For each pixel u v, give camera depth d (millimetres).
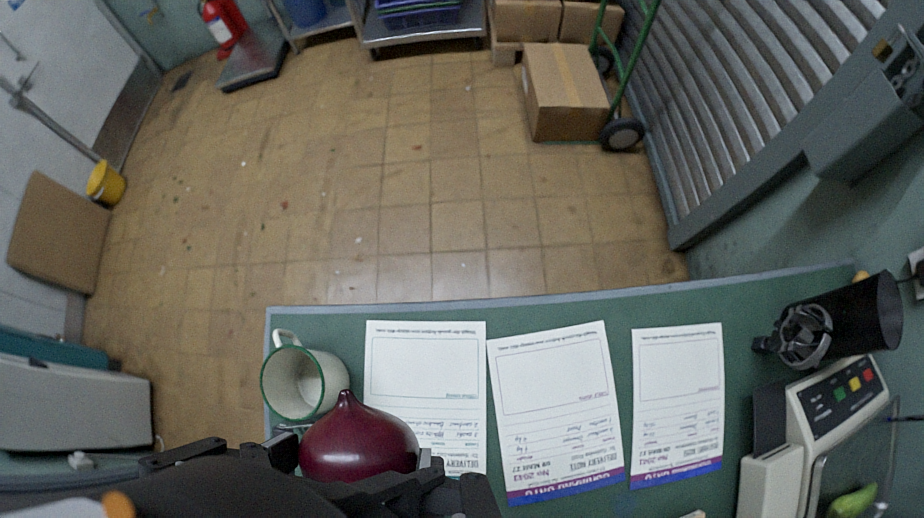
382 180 1323
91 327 1177
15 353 441
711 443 329
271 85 1581
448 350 392
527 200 1265
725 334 376
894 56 162
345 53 1611
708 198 904
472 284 1175
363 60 1576
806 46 397
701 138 930
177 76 1789
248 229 1293
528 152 1333
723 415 339
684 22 841
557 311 402
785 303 379
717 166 865
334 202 1305
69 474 387
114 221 1395
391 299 1171
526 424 360
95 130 1225
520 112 1401
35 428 360
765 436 290
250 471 55
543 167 1308
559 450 348
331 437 151
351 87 1511
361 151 1376
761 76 579
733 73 687
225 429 1027
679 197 1121
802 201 559
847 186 404
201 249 1279
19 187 675
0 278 544
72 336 1084
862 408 235
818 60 378
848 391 265
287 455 149
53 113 825
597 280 1156
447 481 130
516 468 344
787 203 615
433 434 361
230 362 1114
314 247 1248
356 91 1499
